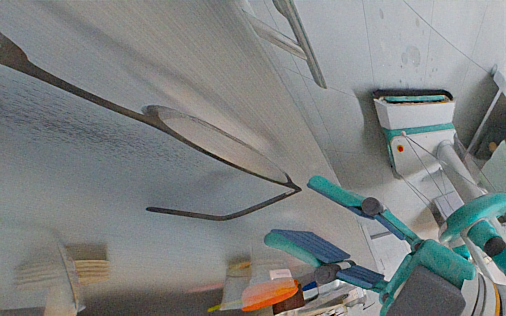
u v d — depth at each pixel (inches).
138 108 4.71
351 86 26.67
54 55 4.14
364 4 22.13
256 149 5.79
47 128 4.81
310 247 3.68
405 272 3.30
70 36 4.02
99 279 7.82
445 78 32.03
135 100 4.61
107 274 7.97
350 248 17.24
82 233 6.92
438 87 32.67
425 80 30.59
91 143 5.08
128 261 8.44
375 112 30.98
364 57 24.95
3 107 4.55
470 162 53.95
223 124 5.13
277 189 7.28
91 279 7.71
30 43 4.05
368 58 25.18
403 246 90.36
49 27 3.95
